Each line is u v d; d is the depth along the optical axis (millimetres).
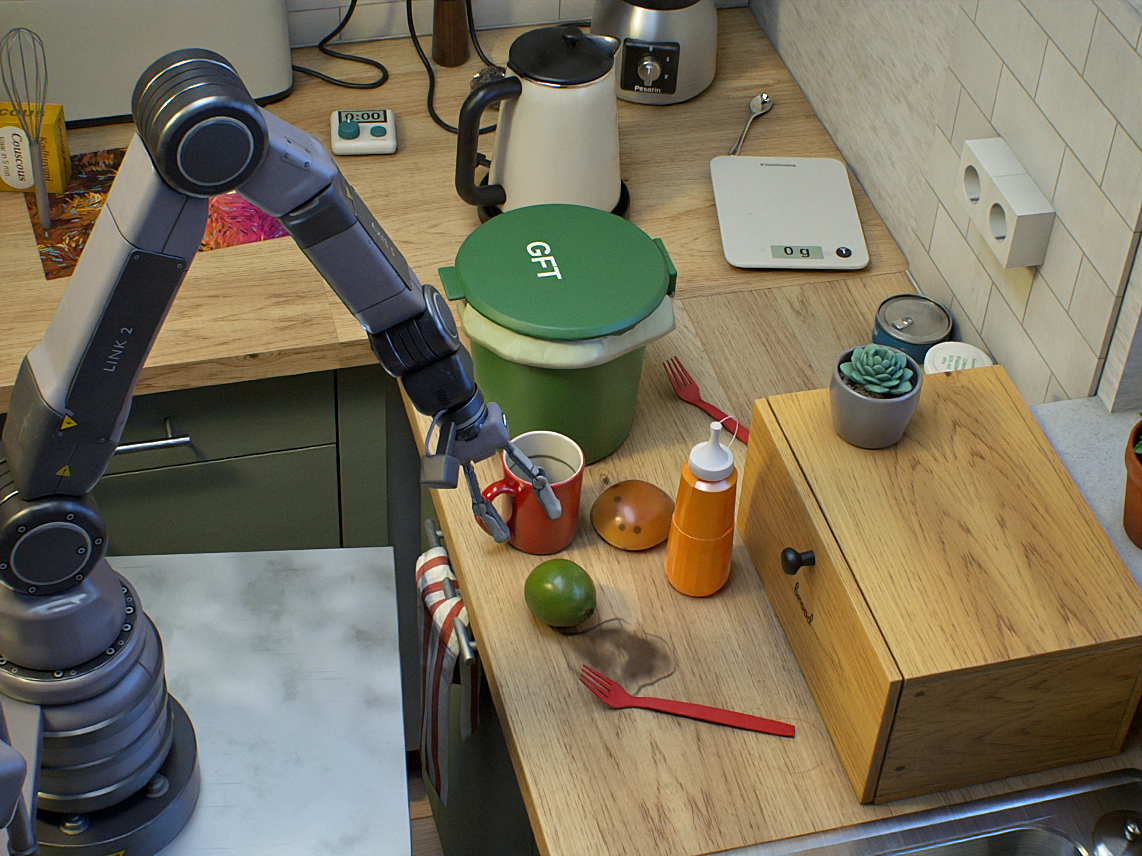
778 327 2246
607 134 2267
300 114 2511
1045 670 1691
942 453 1851
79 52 2390
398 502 2487
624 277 1964
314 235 1469
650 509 1963
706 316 2254
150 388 2162
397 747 1838
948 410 1896
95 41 2386
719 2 2752
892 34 2304
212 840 1749
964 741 1730
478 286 1945
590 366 1933
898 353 1845
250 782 1798
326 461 2355
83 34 2376
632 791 1759
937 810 1754
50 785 1657
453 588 2056
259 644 1920
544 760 1779
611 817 1736
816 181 2429
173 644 1914
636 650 1880
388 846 1755
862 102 2423
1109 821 1746
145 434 2255
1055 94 1917
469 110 2199
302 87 2557
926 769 1744
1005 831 1745
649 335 1965
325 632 1936
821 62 2536
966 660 1663
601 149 2269
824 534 1766
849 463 1834
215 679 1885
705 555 1891
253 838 1753
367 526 2444
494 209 2339
